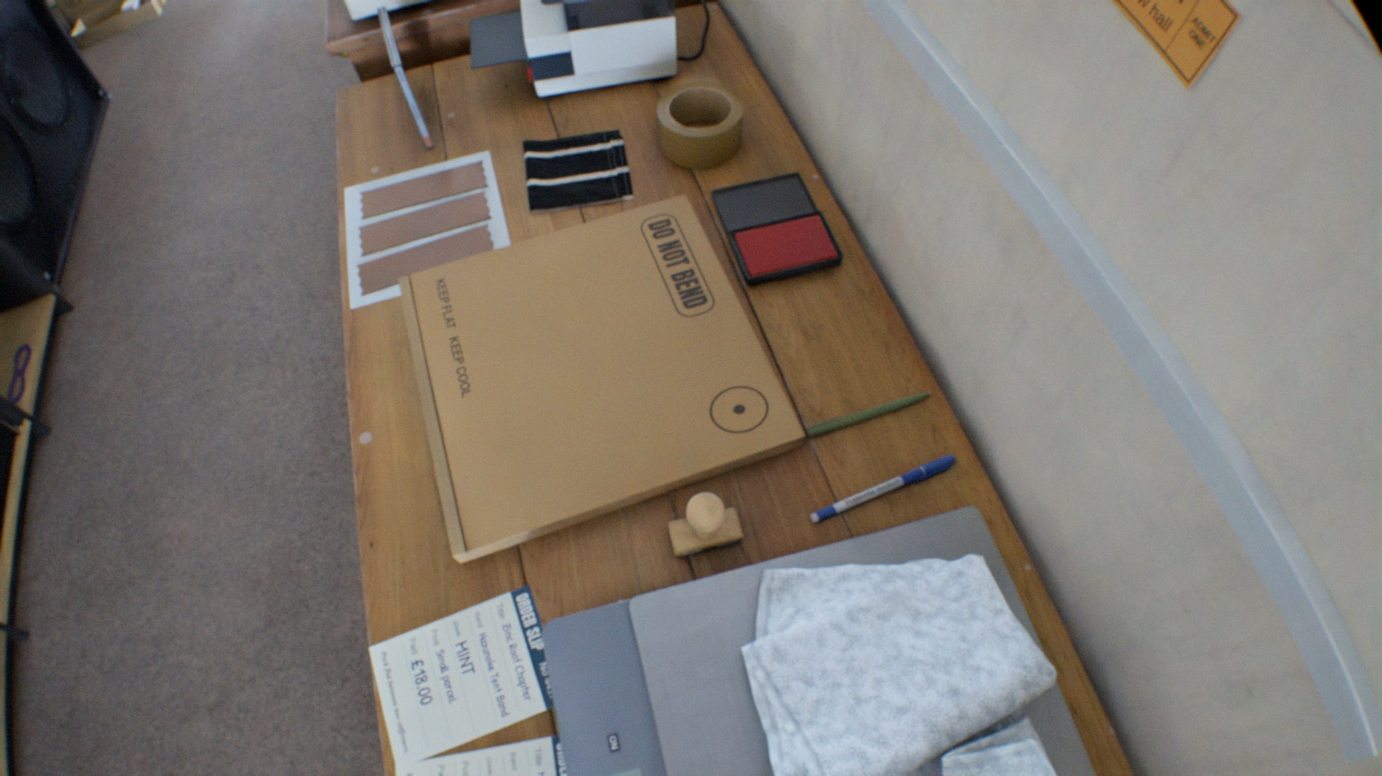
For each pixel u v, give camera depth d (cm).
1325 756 32.7
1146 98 35.7
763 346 69.9
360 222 80.4
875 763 41.8
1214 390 36.9
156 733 123.6
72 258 185.7
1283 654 35.5
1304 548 32.8
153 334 170.0
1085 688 53.3
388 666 56.4
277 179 194.9
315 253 179.9
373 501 63.6
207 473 150.2
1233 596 38.8
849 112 72.5
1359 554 29.4
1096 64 38.5
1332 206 26.9
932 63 52.6
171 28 243.0
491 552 60.7
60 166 193.4
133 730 123.8
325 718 125.0
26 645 131.8
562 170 82.4
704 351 67.3
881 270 76.1
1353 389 28.2
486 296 71.5
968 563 50.3
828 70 74.3
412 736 53.7
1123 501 47.3
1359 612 29.8
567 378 66.4
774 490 62.6
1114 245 41.8
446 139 86.7
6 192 161.8
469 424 64.5
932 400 66.3
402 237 78.6
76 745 122.1
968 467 62.9
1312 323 29.7
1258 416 34.3
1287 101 27.4
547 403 65.2
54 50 193.1
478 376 66.9
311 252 180.2
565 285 71.8
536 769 52.4
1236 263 33.2
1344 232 26.6
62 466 152.6
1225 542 38.6
